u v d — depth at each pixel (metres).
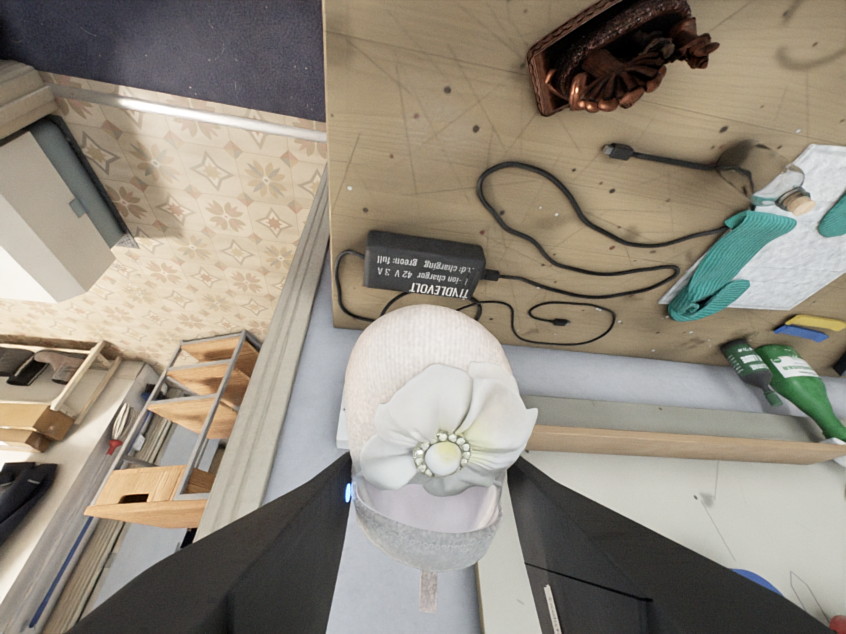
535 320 0.583
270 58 0.992
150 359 2.297
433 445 0.080
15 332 2.047
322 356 0.559
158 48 0.973
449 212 0.413
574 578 0.069
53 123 1.120
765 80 0.307
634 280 0.507
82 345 2.160
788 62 0.296
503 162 0.365
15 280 1.151
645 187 0.389
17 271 1.118
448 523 0.148
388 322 0.086
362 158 0.361
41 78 1.027
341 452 0.467
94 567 1.936
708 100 0.319
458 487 0.093
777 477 0.527
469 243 0.451
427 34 0.280
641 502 0.464
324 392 0.519
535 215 0.417
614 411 0.553
